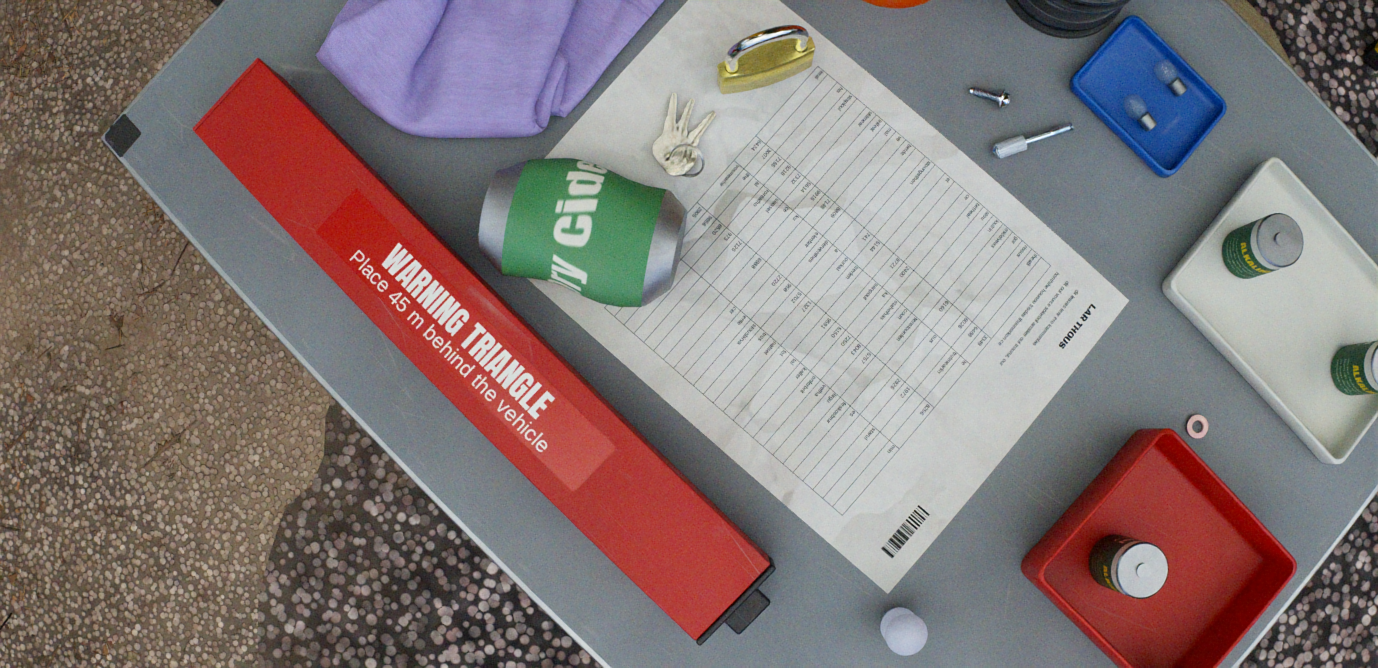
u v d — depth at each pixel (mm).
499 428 701
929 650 728
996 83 753
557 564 741
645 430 745
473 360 704
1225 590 720
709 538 692
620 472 696
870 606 732
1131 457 693
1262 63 747
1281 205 737
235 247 764
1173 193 743
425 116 744
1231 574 720
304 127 720
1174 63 744
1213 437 731
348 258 712
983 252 745
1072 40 753
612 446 697
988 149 750
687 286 750
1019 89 752
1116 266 741
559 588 740
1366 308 729
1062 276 742
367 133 766
